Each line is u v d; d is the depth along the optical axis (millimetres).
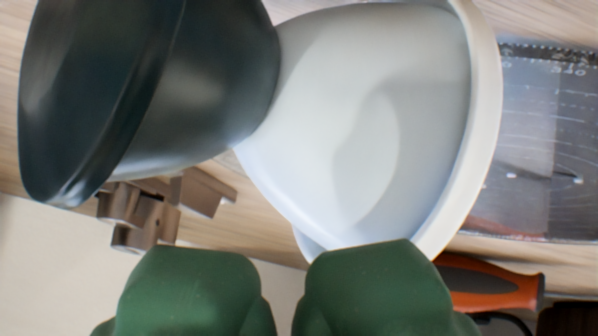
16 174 467
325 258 128
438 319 122
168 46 147
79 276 550
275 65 173
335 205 177
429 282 123
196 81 156
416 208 176
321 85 174
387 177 174
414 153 173
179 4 148
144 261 127
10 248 535
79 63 152
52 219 550
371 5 190
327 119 173
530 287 453
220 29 159
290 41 180
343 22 182
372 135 173
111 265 560
